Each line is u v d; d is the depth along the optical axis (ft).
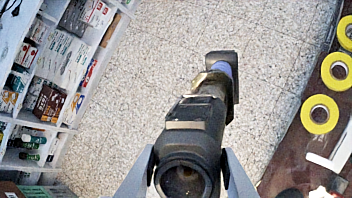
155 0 6.803
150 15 6.767
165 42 6.432
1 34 4.055
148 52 6.567
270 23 5.511
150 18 6.748
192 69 6.021
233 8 5.911
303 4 5.288
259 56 5.481
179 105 0.704
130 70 6.674
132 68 6.662
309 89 4.959
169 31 6.449
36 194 5.611
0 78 3.790
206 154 0.561
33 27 4.996
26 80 5.220
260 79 5.386
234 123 5.428
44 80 6.139
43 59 5.842
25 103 6.060
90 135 6.792
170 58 6.294
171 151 0.575
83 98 6.669
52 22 5.268
